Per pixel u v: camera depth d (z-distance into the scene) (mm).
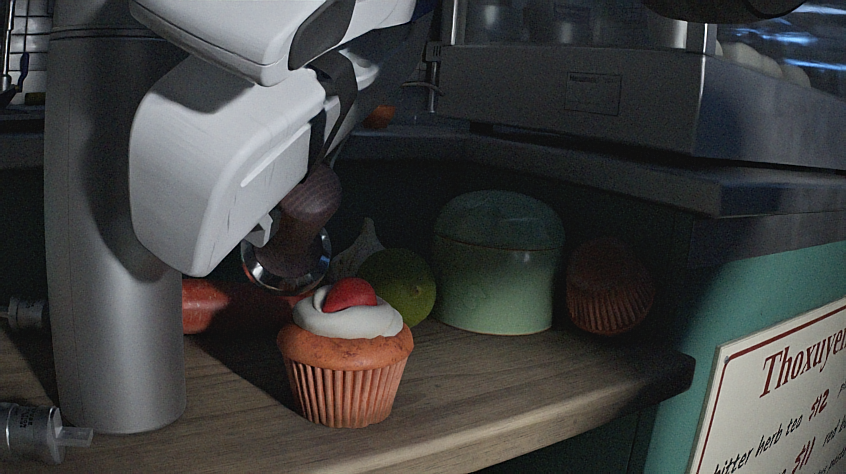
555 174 626
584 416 435
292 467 321
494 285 526
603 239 534
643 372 479
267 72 199
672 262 535
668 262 539
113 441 318
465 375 455
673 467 600
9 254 486
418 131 713
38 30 1554
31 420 275
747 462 707
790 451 805
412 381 438
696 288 543
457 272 536
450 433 372
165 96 236
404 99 2291
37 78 1573
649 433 560
